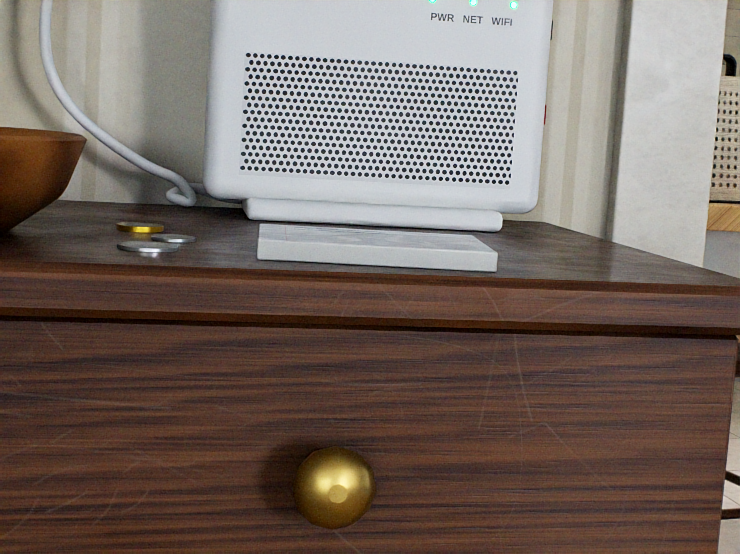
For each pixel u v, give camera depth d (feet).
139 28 2.778
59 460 1.814
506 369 1.929
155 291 1.771
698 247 3.053
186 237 2.096
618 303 1.909
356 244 1.920
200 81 2.818
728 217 6.859
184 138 2.827
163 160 2.824
